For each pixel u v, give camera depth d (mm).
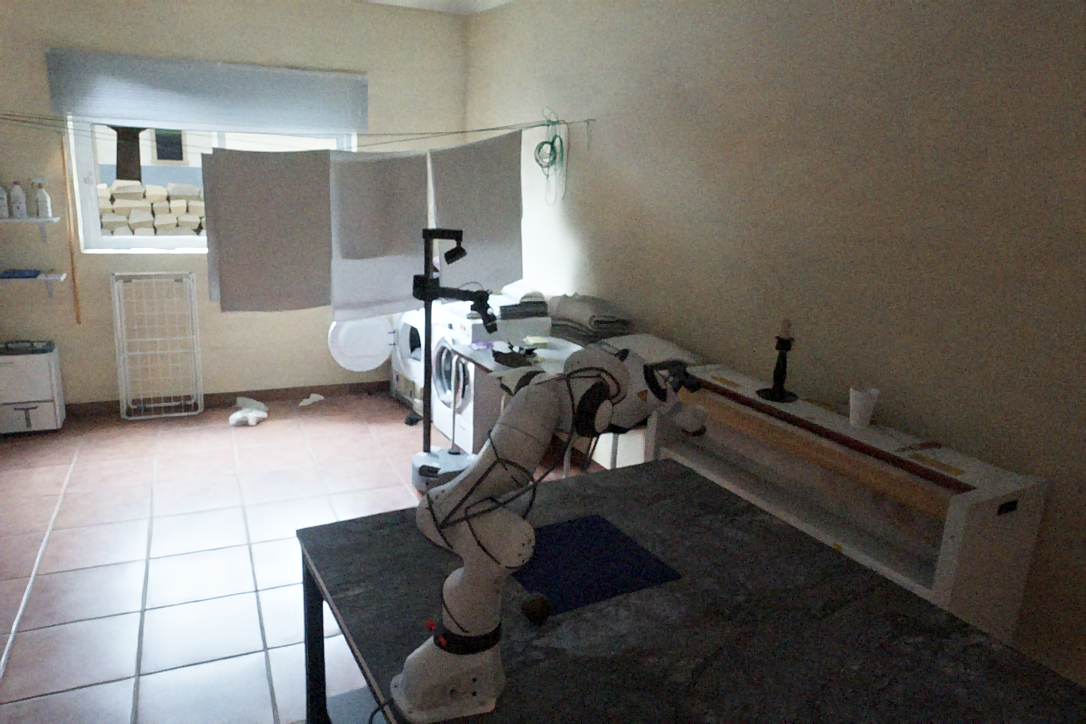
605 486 2457
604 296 4282
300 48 5052
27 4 4413
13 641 2797
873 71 2718
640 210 3936
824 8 2872
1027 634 2421
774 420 2799
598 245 4290
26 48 4461
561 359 4174
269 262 3924
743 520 2269
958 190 2490
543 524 2182
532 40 4715
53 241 4754
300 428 5037
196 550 3477
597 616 1756
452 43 5444
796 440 2635
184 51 4788
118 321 4965
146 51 4706
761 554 2075
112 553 3417
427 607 1758
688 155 3588
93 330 4967
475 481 1434
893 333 2739
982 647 1713
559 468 4598
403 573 1894
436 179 4270
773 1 3077
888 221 2718
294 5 4975
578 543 2083
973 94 2422
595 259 4328
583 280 4453
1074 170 2193
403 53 5325
